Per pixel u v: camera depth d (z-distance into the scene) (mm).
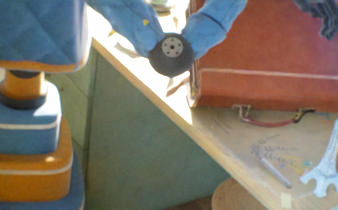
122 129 2648
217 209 2218
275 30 2127
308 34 2142
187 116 2059
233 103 2059
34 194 2153
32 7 1803
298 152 1982
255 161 1926
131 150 2717
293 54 2106
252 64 2068
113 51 2302
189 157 2890
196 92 2052
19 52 1865
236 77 2040
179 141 2822
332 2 1764
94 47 2425
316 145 2019
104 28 2416
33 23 1829
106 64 2478
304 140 2032
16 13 1801
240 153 1947
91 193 2715
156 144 2767
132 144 2706
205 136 1991
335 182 1855
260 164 1918
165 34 1617
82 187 2249
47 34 1849
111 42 2345
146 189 2851
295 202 1809
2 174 2104
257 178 1869
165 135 2770
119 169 2730
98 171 2682
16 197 2148
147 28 1613
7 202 2145
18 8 1798
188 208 2977
